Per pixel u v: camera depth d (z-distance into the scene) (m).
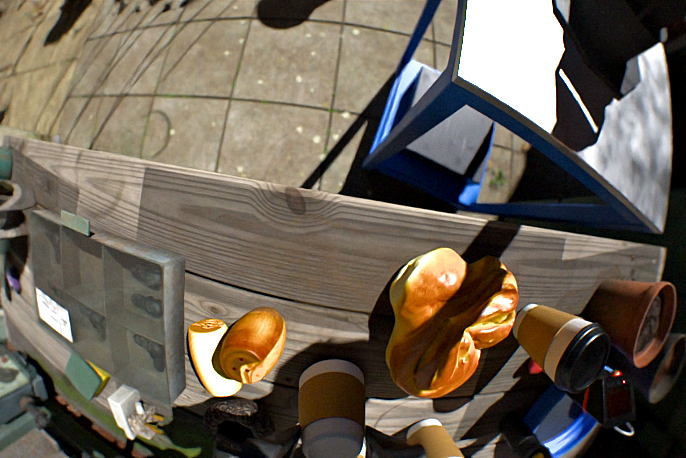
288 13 1.155
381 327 0.222
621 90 0.145
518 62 0.190
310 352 0.231
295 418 0.227
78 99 1.373
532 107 0.186
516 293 0.165
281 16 1.159
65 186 0.298
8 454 0.098
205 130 1.182
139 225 0.270
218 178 0.256
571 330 0.110
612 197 0.171
